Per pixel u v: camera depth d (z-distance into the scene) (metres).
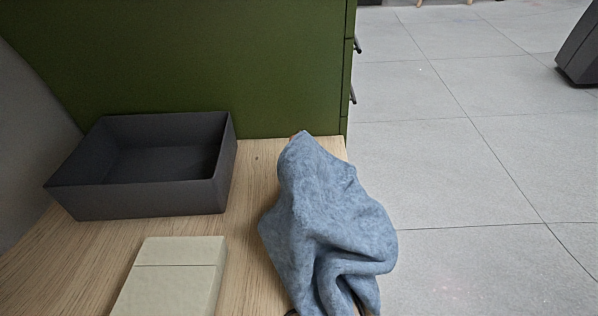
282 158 0.462
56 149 0.645
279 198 0.463
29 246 0.538
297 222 0.403
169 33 0.566
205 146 0.711
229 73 0.623
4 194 0.555
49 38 0.570
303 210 0.410
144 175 0.648
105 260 0.513
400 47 1.702
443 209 0.905
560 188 0.955
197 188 0.524
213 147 0.709
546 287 0.739
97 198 0.529
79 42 0.573
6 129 0.565
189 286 0.435
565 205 0.909
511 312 0.698
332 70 0.629
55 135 0.645
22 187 0.579
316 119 0.706
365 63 1.577
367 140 1.138
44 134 0.623
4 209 0.555
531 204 0.913
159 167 0.664
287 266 0.441
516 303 0.712
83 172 0.591
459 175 1.001
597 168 1.013
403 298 0.723
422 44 1.723
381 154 1.081
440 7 2.149
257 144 0.719
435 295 0.726
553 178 0.985
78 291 0.478
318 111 0.692
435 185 0.972
